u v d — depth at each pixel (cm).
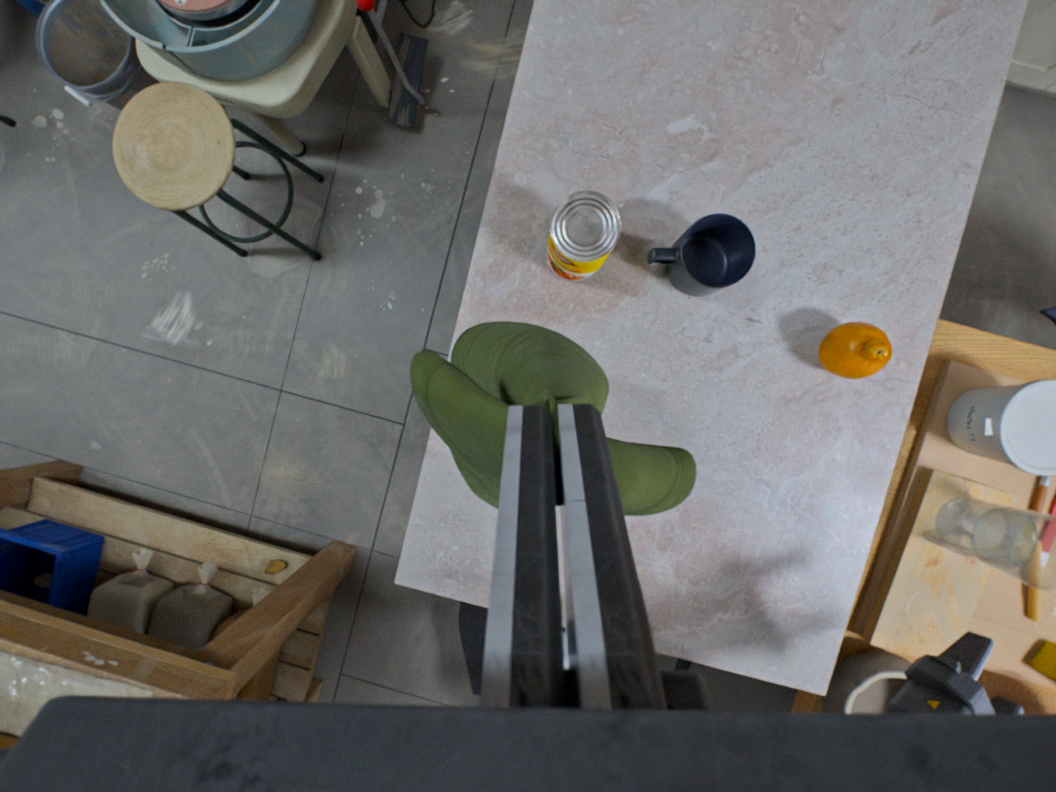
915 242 55.3
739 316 56.6
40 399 156.3
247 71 103.4
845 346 50.8
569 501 6.8
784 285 56.2
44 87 151.2
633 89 55.9
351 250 149.4
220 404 153.6
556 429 9.1
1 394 156.8
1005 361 65.9
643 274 56.8
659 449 13.5
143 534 140.0
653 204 56.4
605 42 55.7
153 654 83.1
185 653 92.1
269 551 138.6
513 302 57.7
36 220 153.4
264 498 154.4
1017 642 66.5
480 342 25.8
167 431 154.8
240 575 139.7
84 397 155.5
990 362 66.0
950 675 41.0
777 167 55.6
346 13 109.1
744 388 56.9
